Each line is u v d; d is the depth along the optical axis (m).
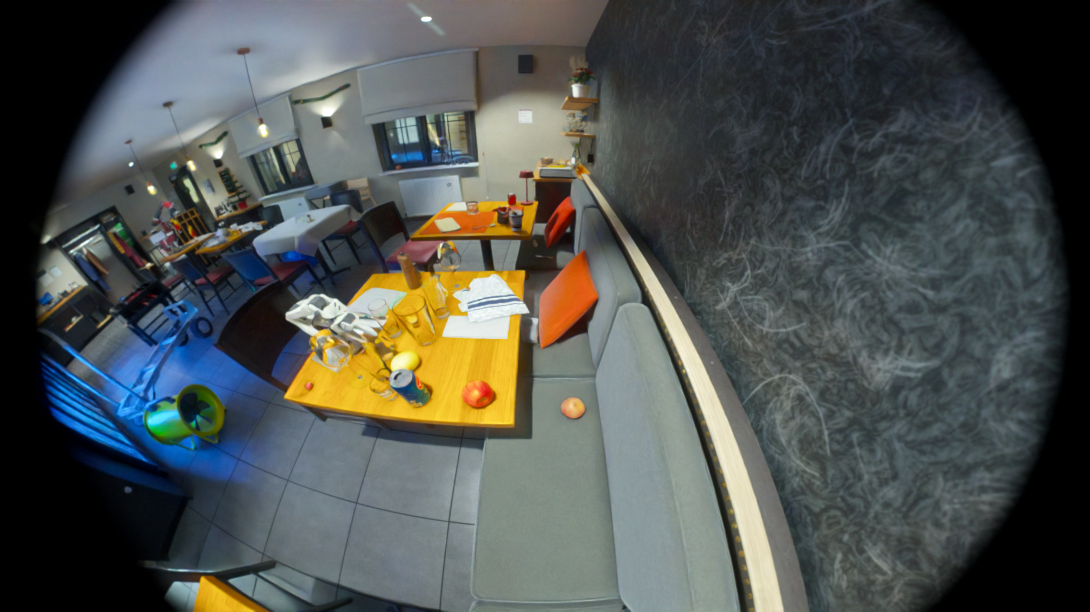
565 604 0.364
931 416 0.092
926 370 0.108
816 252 0.251
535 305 1.311
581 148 2.536
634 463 0.453
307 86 1.763
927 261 0.111
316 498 0.743
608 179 1.417
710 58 0.355
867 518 0.110
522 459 0.705
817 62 0.153
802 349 0.274
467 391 0.543
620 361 0.619
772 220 0.326
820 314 0.248
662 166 0.709
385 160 2.777
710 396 0.393
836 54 0.123
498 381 0.637
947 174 0.074
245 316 0.690
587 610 0.343
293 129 2.083
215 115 1.309
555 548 0.488
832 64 0.136
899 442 0.115
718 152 0.433
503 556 0.464
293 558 0.473
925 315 0.115
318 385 0.563
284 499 0.683
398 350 0.696
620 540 0.439
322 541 0.588
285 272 1.526
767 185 0.323
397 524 0.746
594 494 0.620
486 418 0.552
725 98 0.362
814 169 0.229
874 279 0.172
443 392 0.599
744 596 0.151
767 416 0.319
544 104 2.382
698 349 0.483
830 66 0.140
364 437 1.059
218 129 1.714
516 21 1.268
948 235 0.087
